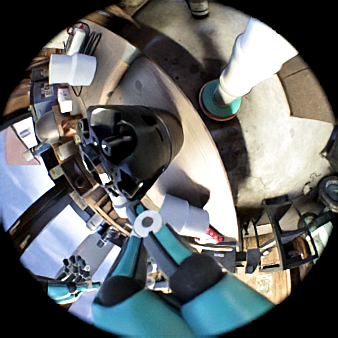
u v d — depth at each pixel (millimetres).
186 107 81
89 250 450
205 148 100
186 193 157
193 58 387
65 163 195
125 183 55
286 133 346
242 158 749
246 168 777
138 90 85
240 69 87
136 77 74
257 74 63
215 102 481
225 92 244
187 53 364
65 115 172
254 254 131
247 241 1398
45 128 113
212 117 619
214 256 228
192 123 89
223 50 229
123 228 368
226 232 189
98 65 63
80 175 239
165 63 489
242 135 637
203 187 133
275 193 680
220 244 239
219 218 163
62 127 117
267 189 733
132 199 54
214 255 232
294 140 304
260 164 666
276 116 347
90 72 64
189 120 89
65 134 143
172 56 420
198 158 111
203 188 134
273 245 395
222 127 693
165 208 119
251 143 625
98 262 437
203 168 115
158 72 64
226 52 233
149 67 62
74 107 157
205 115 699
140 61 57
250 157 697
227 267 155
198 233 116
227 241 228
